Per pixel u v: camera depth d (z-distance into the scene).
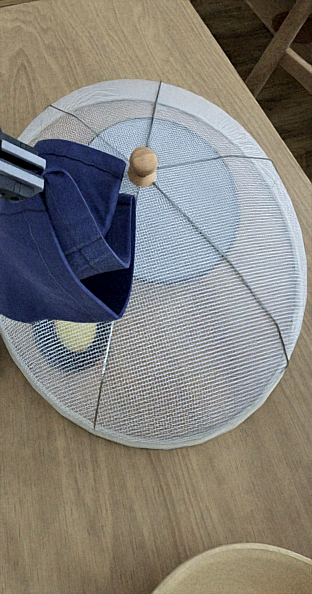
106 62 0.587
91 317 0.262
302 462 0.293
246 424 0.309
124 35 0.624
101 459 0.301
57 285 0.254
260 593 0.247
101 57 0.594
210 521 0.277
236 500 0.283
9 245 0.270
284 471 0.291
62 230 0.242
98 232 0.245
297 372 0.329
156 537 0.273
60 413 0.319
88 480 0.294
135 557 0.268
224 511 0.279
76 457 0.303
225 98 0.527
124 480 0.293
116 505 0.285
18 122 0.523
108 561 0.268
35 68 0.588
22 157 0.231
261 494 0.284
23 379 0.338
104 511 0.283
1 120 0.527
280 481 0.287
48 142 0.367
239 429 0.308
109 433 0.304
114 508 0.284
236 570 0.248
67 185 0.235
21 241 0.257
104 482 0.293
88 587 0.261
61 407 0.320
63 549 0.273
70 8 0.680
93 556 0.270
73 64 0.588
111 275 0.283
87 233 0.244
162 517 0.280
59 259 0.242
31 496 0.291
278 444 0.301
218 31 1.566
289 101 1.313
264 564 0.246
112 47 0.607
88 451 0.305
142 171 0.303
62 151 0.353
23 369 0.338
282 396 0.319
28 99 0.548
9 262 0.294
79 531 0.278
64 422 0.317
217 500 0.283
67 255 0.247
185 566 0.244
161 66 0.574
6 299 0.309
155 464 0.298
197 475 0.292
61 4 0.689
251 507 0.280
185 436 0.304
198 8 1.671
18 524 0.282
